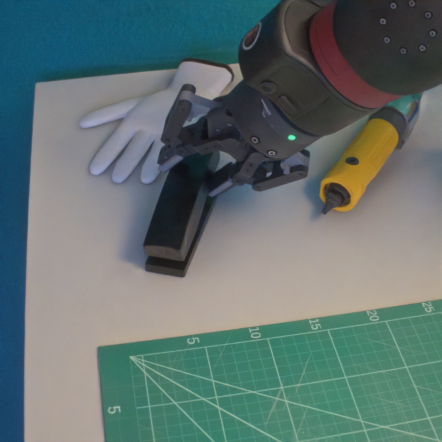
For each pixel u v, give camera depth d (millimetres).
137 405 537
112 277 645
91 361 572
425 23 433
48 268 652
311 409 536
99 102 872
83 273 648
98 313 612
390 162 781
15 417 1421
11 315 1236
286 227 698
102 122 829
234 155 638
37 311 612
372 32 454
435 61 451
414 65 456
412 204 726
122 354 574
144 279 643
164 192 654
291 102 528
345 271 653
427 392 546
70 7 906
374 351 578
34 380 556
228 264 659
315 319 605
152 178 746
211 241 682
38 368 565
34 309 614
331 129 545
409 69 460
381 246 678
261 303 622
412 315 608
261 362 570
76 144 803
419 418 528
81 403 541
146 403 539
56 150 794
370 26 454
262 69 510
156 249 627
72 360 573
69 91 892
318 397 544
